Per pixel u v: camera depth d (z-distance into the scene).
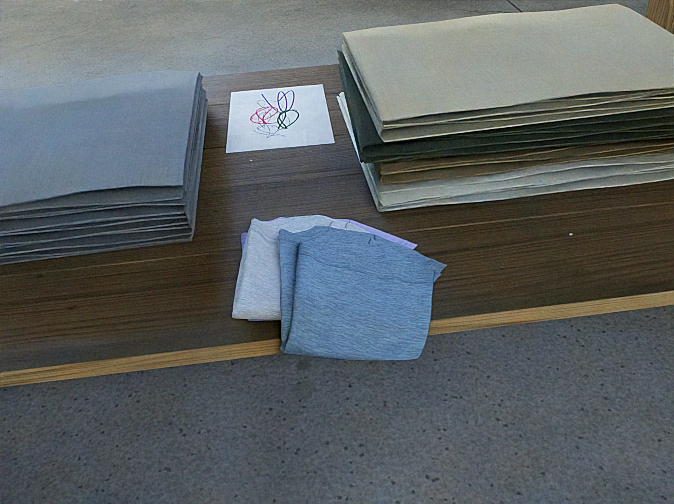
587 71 0.832
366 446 0.804
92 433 0.840
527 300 0.682
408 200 0.808
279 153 0.976
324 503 0.743
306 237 0.760
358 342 0.648
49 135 0.860
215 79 1.231
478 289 0.701
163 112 0.901
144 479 0.780
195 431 0.835
